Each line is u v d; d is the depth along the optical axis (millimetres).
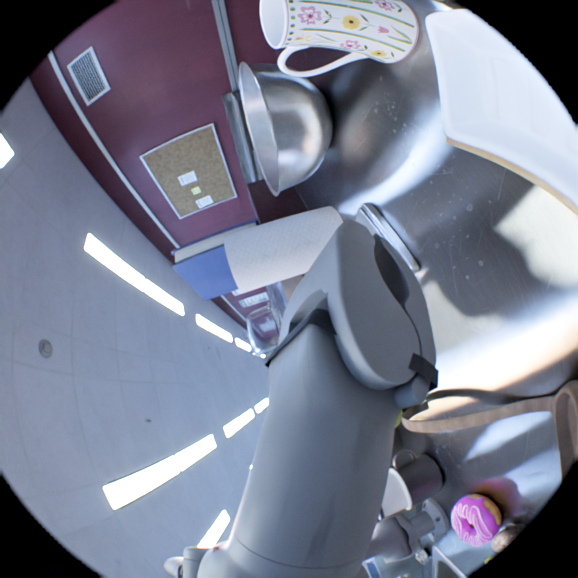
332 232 388
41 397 533
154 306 2580
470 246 127
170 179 2087
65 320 998
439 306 191
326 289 98
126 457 1031
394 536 153
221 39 778
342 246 102
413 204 183
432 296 201
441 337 197
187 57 858
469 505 78
